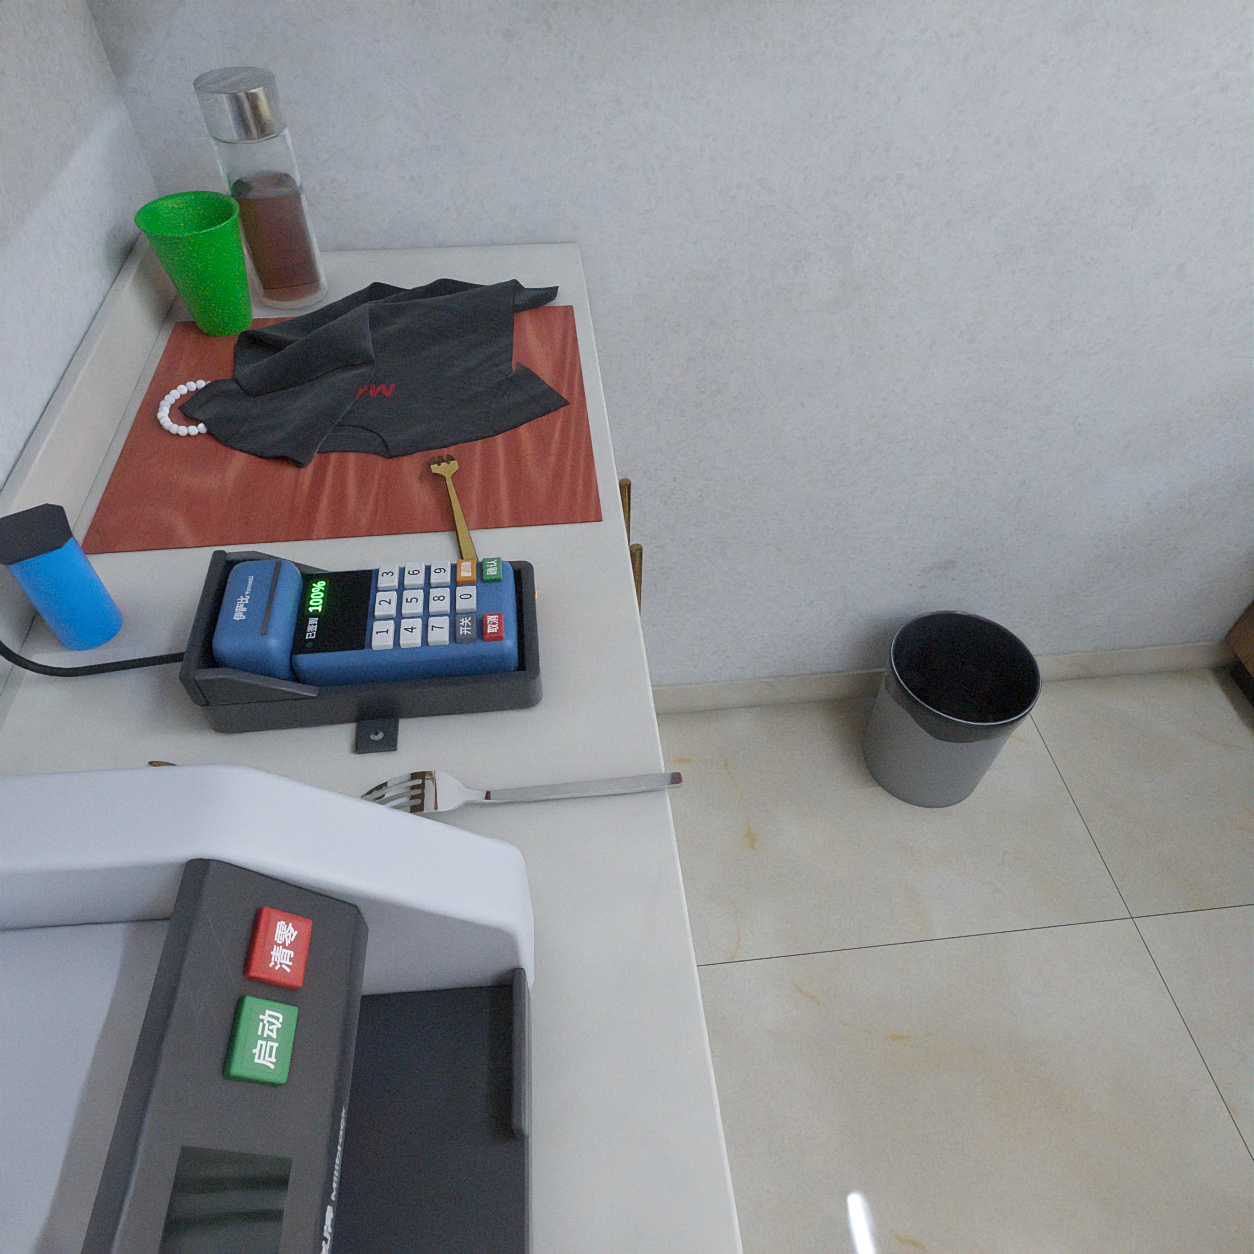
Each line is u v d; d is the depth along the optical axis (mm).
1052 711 1678
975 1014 1310
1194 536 1465
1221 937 1394
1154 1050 1281
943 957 1365
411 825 364
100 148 775
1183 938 1392
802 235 1002
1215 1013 1317
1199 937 1394
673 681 1596
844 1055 1269
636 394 1134
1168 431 1286
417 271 919
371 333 815
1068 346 1155
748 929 1388
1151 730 1654
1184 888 1447
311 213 922
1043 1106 1230
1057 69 902
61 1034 308
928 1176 1172
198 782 323
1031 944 1381
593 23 825
